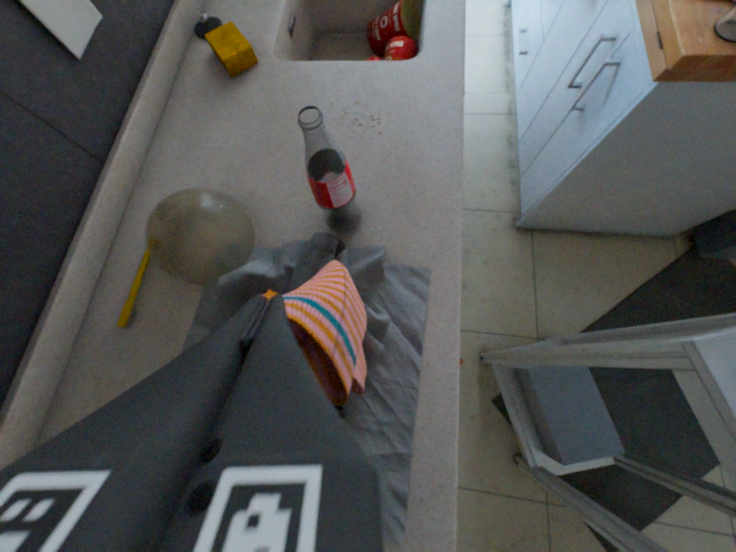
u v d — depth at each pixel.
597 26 0.887
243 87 0.580
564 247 1.324
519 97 1.453
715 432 0.377
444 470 0.357
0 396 0.386
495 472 1.100
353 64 0.568
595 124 0.857
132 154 0.524
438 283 0.426
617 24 0.801
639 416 1.104
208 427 0.070
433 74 0.542
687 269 1.241
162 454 0.059
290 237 0.472
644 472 0.847
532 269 1.309
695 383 0.387
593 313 1.230
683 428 1.079
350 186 0.365
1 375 0.385
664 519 1.012
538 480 0.933
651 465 0.830
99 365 0.440
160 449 0.059
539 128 1.209
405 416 0.378
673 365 0.409
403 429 0.374
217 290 0.456
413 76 0.545
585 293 1.257
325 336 0.127
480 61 1.690
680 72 0.612
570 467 0.956
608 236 1.319
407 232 0.454
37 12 0.383
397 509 0.350
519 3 1.569
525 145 1.332
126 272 0.483
